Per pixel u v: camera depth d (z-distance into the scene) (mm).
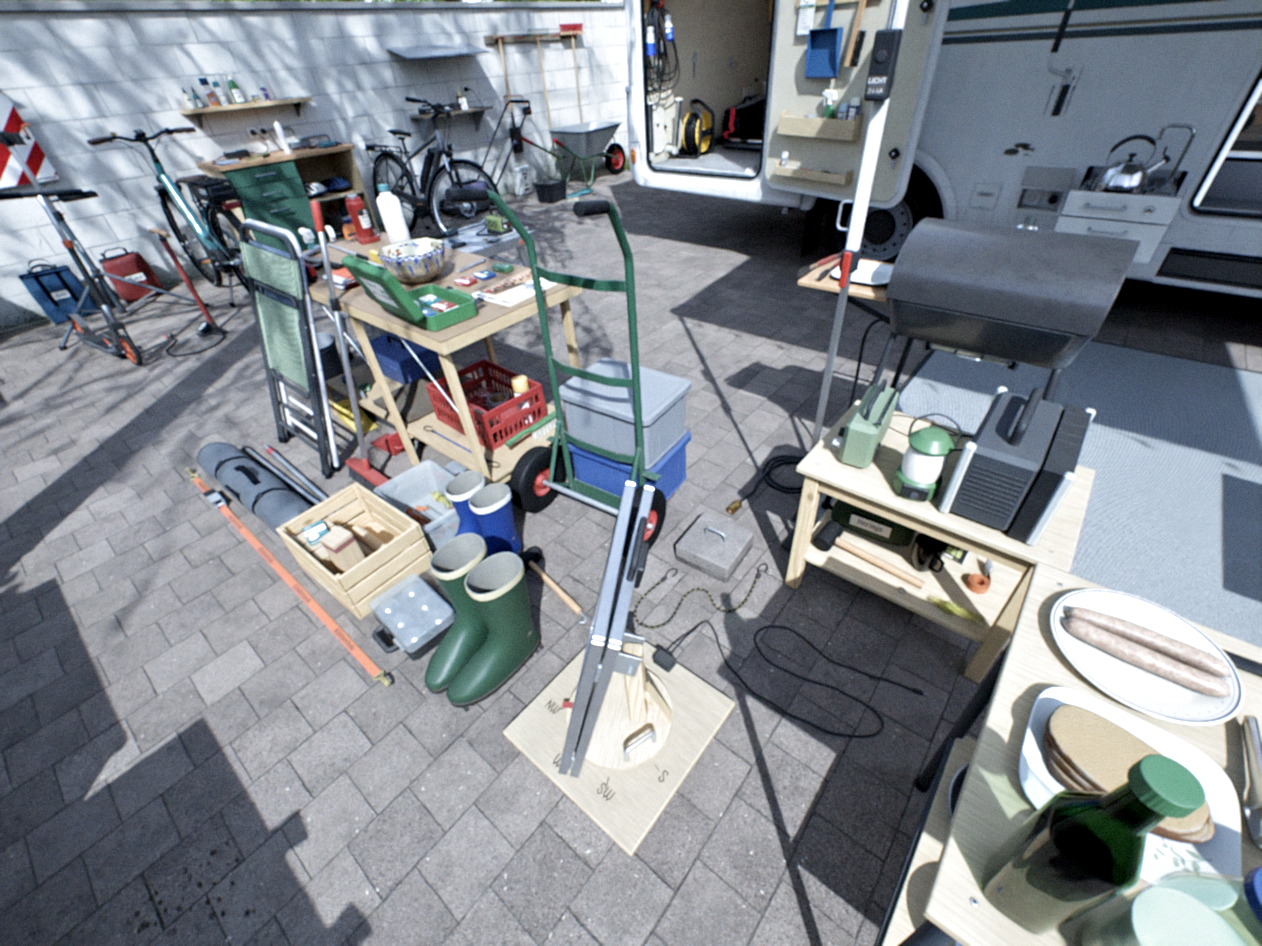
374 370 2097
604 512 2081
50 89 3750
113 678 1623
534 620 1705
